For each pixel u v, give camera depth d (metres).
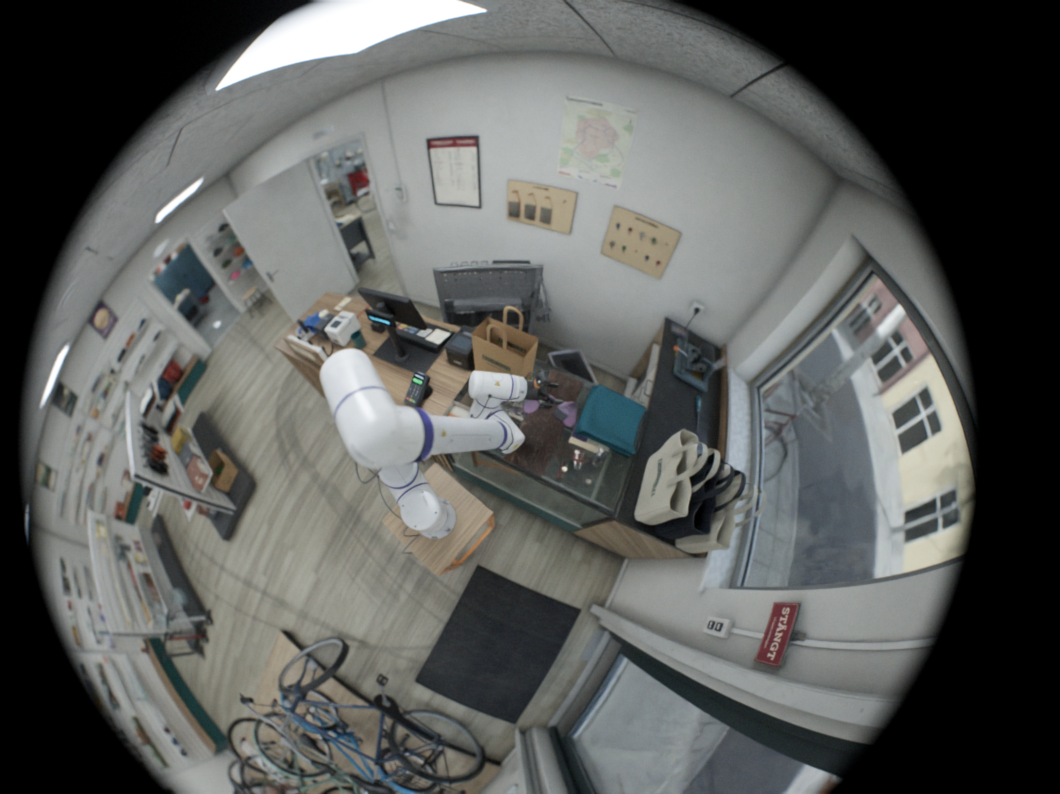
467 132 1.005
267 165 1.273
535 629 1.713
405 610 1.761
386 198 1.711
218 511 1.847
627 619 1.379
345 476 2.155
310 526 1.977
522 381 0.961
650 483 1.103
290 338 1.388
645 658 1.144
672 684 0.810
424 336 1.462
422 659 1.612
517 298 1.607
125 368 1.258
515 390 0.948
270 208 1.396
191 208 1.103
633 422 1.306
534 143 0.981
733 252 0.972
